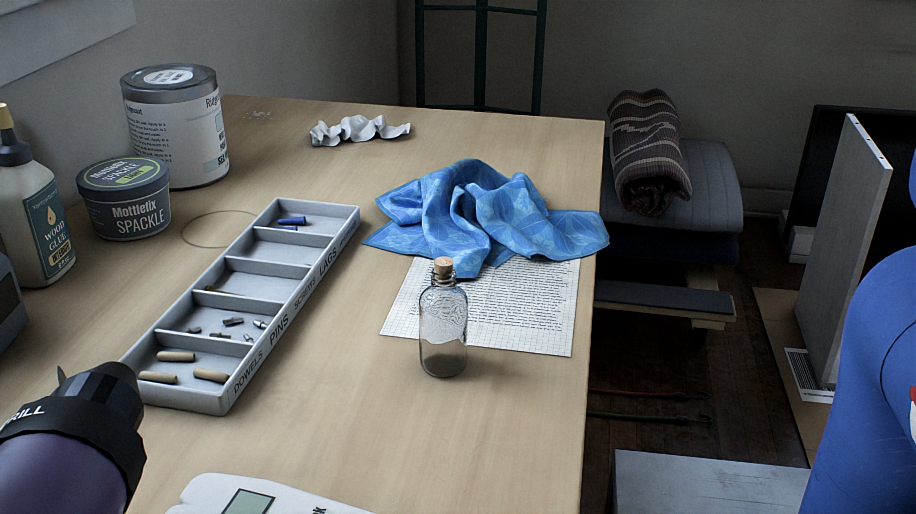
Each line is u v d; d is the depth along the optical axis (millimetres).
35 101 921
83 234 858
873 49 2283
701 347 1961
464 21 2463
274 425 599
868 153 1649
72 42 954
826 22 2271
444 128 1141
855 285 1681
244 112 1194
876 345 465
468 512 527
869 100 2353
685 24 2345
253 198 938
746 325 2044
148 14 1132
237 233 862
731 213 1886
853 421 504
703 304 1847
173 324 701
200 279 740
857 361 499
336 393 632
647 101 2224
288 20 1636
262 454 573
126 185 817
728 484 730
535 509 530
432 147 1079
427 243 832
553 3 2386
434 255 797
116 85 1073
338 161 1035
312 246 828
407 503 534
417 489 545
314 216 889
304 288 736
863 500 506
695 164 2076
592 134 1124
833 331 1758
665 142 1889
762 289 2182
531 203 840
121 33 1073
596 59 2444
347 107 1216
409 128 1125
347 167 1018
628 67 2438
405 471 559
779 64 2351
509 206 847
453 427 598
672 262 2321
